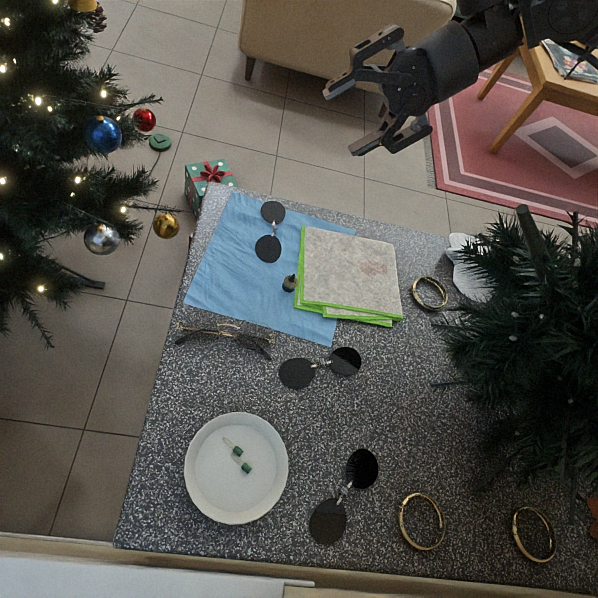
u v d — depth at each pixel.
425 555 0.522
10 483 1.065
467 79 0.489
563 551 0.565
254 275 0.657
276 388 0.579
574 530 0.583
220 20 2.250
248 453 0.526
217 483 0.502
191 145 1.767
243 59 2.134
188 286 0.622
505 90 2.598
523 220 0.265
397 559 0.512
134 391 1.242
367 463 0.556
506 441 0.591
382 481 0.553
